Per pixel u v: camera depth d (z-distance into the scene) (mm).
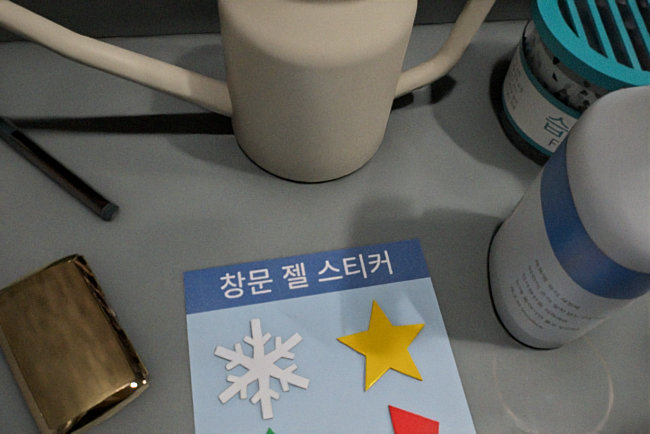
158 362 317
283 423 305
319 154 350
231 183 376
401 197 381
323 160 356
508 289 323
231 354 318
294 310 336
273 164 368
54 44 296
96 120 392
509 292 322
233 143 392
